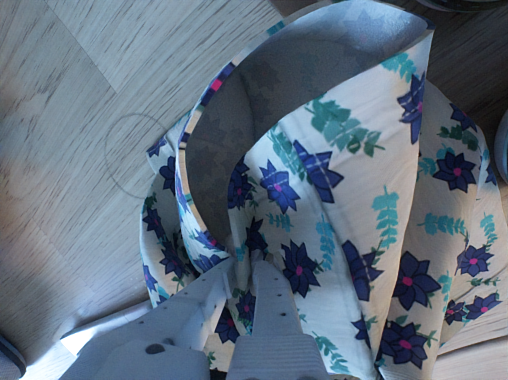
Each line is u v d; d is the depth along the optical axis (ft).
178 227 0.504
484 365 0.511
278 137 0.246
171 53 0.429
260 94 0.399
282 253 0.331
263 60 0.345
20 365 0.887
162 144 0.468
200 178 0.424
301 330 0.224
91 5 0.424
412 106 0.202
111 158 0.521
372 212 0.227
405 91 0.196
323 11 0.238
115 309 0.681
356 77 0.192
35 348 0.888
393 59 0.183
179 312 0.260
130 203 0.547
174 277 0.416
